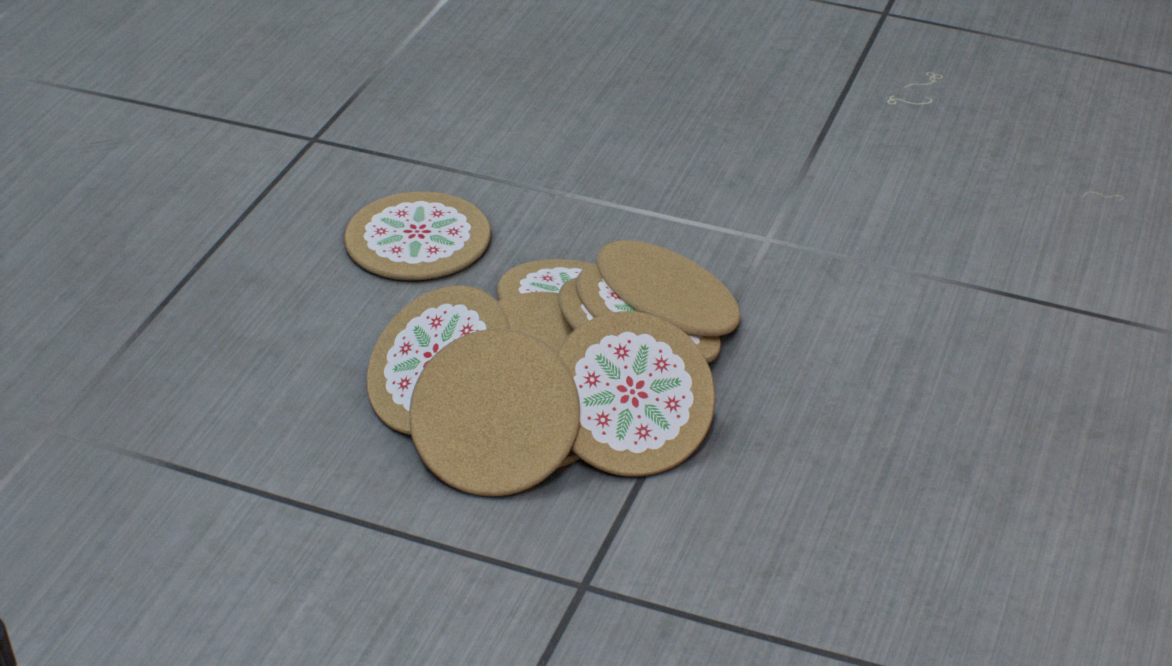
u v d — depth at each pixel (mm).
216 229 1271
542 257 1245
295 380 1143
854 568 1015
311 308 1201
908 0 1537
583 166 1333
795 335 1179
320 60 1454
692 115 1388
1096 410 1119
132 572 1010
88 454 1087
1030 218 1283
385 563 1018
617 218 1281
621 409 1080
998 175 1326
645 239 1261
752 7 1524
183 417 1115
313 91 1417
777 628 980
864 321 1190
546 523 1044
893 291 1215
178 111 1395
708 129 1373
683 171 1328
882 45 1475
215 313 1196
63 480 1069
